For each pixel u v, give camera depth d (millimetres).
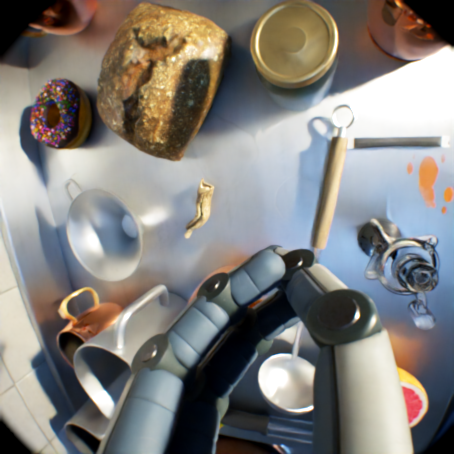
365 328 53
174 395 65
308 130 284
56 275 443
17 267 375
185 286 392
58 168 408
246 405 424
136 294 428
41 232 417
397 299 303
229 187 329
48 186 426
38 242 411
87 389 303
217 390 80
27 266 390
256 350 90
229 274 87
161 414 59
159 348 73
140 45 229
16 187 374
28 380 390
